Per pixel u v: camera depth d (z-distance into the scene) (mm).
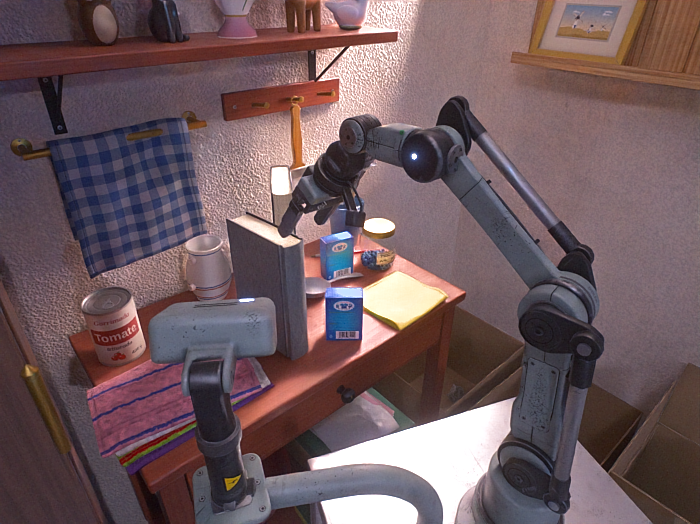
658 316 1220
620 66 1000
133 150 761
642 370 1301
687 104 1024
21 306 796
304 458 1176
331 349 830
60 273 817
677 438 1249
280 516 1099
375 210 1308
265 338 354
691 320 1163
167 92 816
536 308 429
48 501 291
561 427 491
